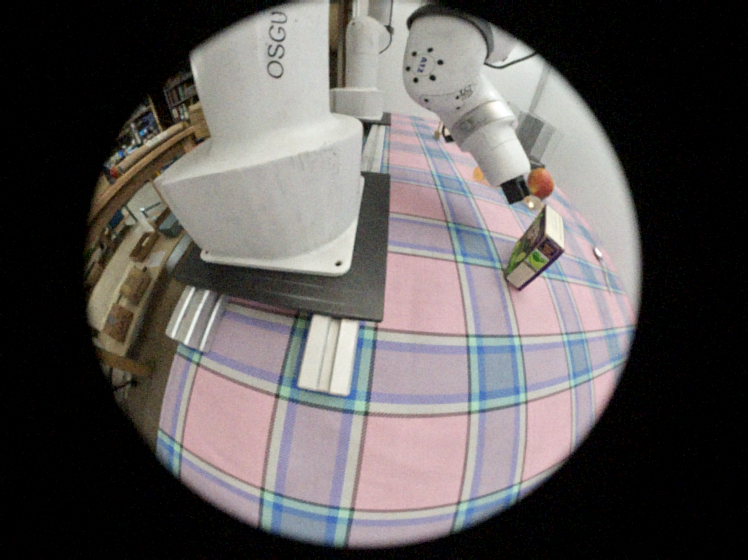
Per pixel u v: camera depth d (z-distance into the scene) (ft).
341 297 0.379
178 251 3.452
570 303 0.516
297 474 0.250
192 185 0.222
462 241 0.658
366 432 0.323
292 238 0.357
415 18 0.220
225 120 0.196
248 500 0.181
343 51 4.481
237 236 0.330
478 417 0.331
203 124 5.047
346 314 0.359
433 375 0.399
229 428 0.287
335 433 0.318
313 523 0.170
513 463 0.236
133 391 1.499
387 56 1.418
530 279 0.481
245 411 0.320
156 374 1.871
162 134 1.629
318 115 0.270
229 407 0.318
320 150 0.250
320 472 0.260
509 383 0.373
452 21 0.174
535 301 0.521
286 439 0.298
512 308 0.505
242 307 0.471
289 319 0.464
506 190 0.502
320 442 0.303
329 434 0.316
